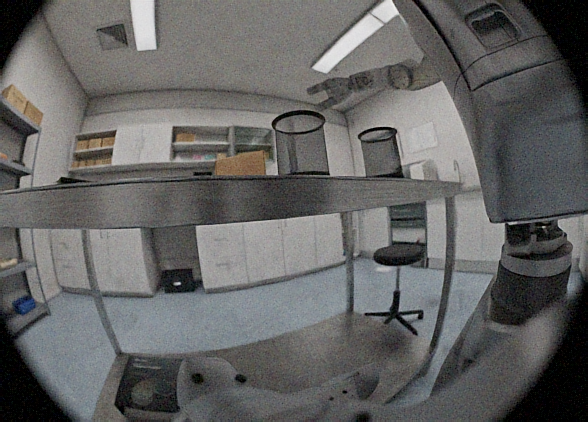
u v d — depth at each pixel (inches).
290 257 88.05
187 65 75.06
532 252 2.08
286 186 7.86
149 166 79.52
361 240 110.24
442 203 64.26
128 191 5.20
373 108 120.60
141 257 59.77
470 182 65.49
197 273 90.10
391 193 10.95
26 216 2.38
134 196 5.29
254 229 82.23
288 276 89.42
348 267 40.87
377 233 99.03
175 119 91.98
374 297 57.93
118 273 53.64
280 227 87.49
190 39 58.34
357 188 9.60
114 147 65.49
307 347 28.31
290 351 27.47
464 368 2.44
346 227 41.64
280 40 69.57
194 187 6.32
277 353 27.02
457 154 71.06
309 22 58.65
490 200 2.95
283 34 65.73
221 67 83.41
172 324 43.98
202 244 72.00
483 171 3.03
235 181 7.00
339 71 94.66
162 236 83.18
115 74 59.15
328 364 22.71
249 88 107.75
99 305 17.89
